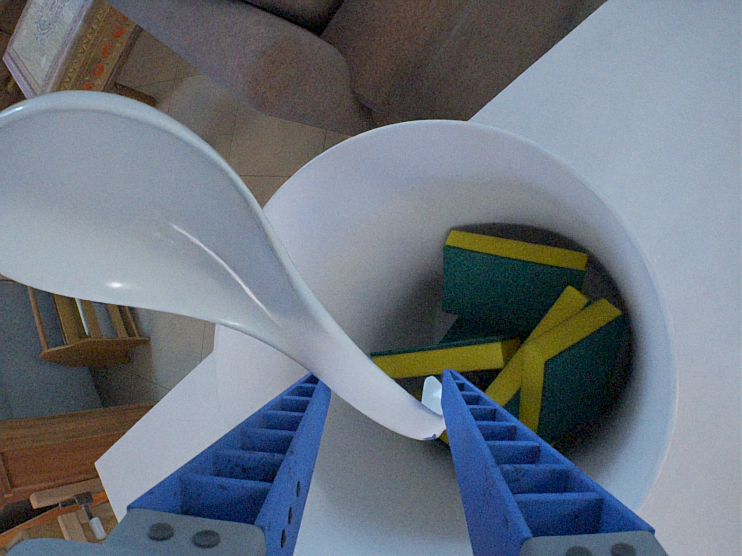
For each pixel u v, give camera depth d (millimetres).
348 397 173
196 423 734
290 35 643
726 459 389
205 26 700
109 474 854
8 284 1809
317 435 157
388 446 398
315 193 295
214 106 1791
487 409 150
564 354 307
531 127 505
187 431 744
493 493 102
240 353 317
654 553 71
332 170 282
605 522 90
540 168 226
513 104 516
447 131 241
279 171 1609
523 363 331
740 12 392
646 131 445
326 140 1522
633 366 344
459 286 417
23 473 855
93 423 1357
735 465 384
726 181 404
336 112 754
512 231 448
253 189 1663
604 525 90
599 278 462
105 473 861
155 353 1885
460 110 932
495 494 100
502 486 98
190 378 744
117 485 840
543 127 499
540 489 108
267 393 329
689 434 410
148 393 1900
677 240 427
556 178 222
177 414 757
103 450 1034
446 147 256
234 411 307
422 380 506
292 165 1583
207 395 723
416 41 717
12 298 1781
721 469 391
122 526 76
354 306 410
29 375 1649
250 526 81
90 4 1138
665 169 435
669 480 415
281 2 724
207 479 97
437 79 818
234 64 665
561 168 210
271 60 634
